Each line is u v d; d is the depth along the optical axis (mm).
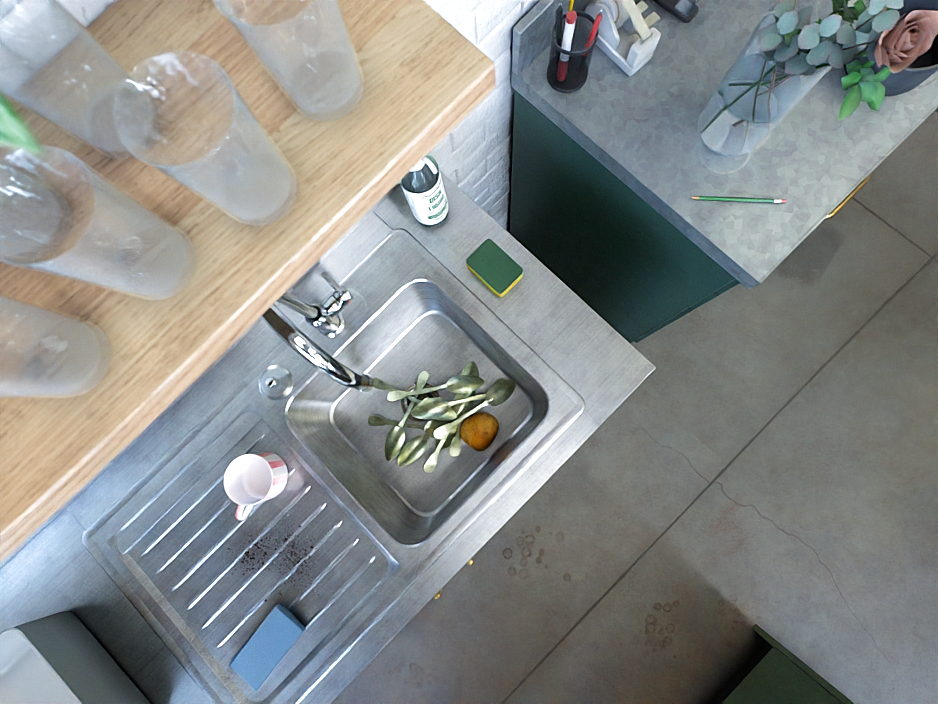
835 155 843
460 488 980
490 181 1234
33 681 817
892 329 1669
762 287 1715
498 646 1624
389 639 792
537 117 956
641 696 1578
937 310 1668
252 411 853
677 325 1718
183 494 844
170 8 384
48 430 348
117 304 357
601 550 1641
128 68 380
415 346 1023
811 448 1638
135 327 353
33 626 763
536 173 1151
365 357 970
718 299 1720
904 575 1574
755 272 827
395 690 1629
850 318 1683
